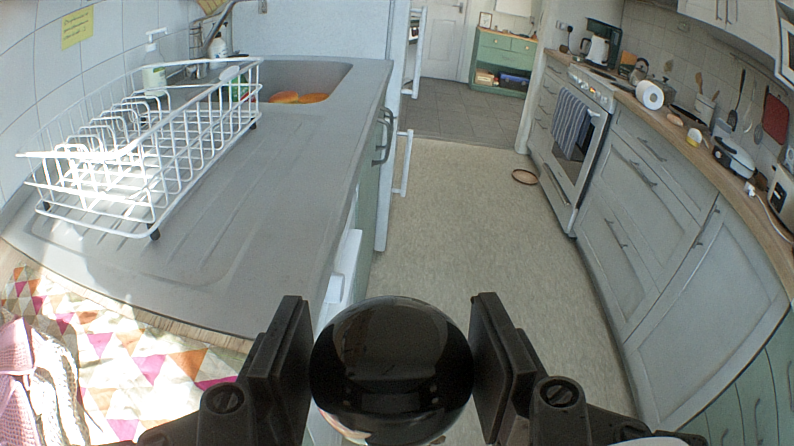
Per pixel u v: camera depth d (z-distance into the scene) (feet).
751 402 1.229
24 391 0.330
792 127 1.844
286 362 0.257
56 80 1.249
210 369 0.748
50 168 1.365
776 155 2.380
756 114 2.778
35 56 0.936
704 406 1.968
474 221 6.453
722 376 1.873
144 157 1.621
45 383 0.422
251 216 1.305
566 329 4.515
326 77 3.548
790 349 0.905
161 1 2.146
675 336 2.878
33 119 1.110
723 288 2.251
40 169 1.261
